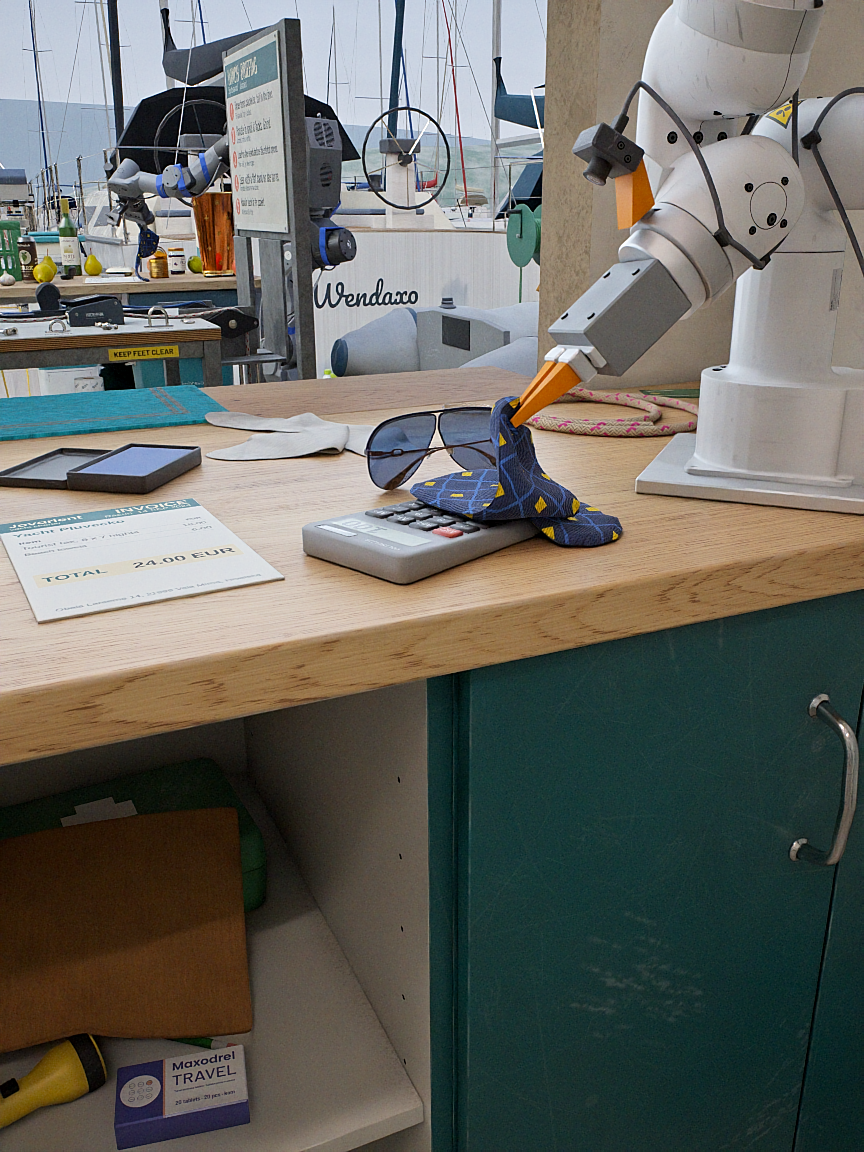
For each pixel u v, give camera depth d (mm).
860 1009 917
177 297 3895
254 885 963
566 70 1209
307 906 983
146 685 520
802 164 747
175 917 880
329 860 922
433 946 705
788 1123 926
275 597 609
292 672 553
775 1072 892
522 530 700
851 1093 955
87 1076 759
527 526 703
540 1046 753
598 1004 766
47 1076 751
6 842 920
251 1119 755
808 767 782
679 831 743
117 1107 737
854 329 1185
